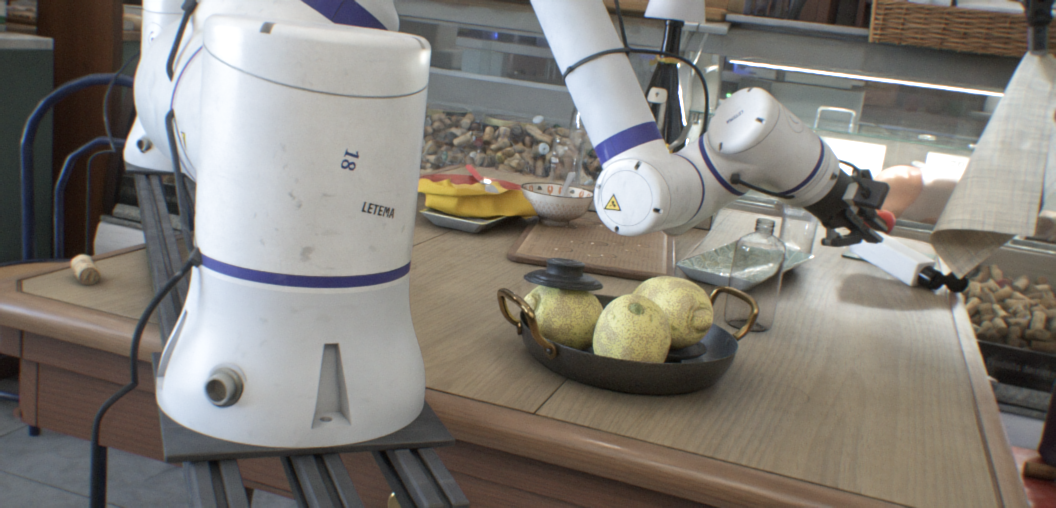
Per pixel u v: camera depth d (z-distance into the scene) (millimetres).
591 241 1595
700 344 1082
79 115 2859
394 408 741
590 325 1057
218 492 654
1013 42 2241
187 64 794
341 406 733
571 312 1046
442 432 755
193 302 734
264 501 2240
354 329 718
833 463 880
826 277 1592
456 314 1171
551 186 1746
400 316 758
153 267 1130
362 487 995
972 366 1214
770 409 990
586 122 1319
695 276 1455
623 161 1264
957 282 1597
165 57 859
